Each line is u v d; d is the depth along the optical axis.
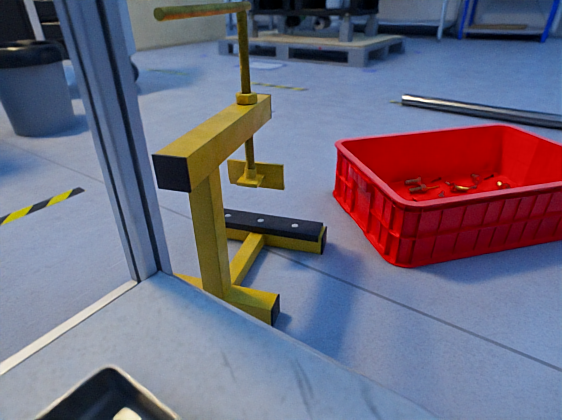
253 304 0.691
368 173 0.894
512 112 1.708
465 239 0.860
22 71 1.550
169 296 0.432
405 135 1.131
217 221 0.630
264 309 0.681
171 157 0.497
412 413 0.307
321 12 3.323
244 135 0.680
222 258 0.672
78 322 0.426
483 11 4.750
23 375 0.345
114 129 0.370
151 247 0.454
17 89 1.578
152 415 0.301
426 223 0.804
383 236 0.889
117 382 0.319
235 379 0.337
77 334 0.385
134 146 0.396
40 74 1.592
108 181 0.412
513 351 0.642
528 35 4.595
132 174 0.402
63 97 1.711
